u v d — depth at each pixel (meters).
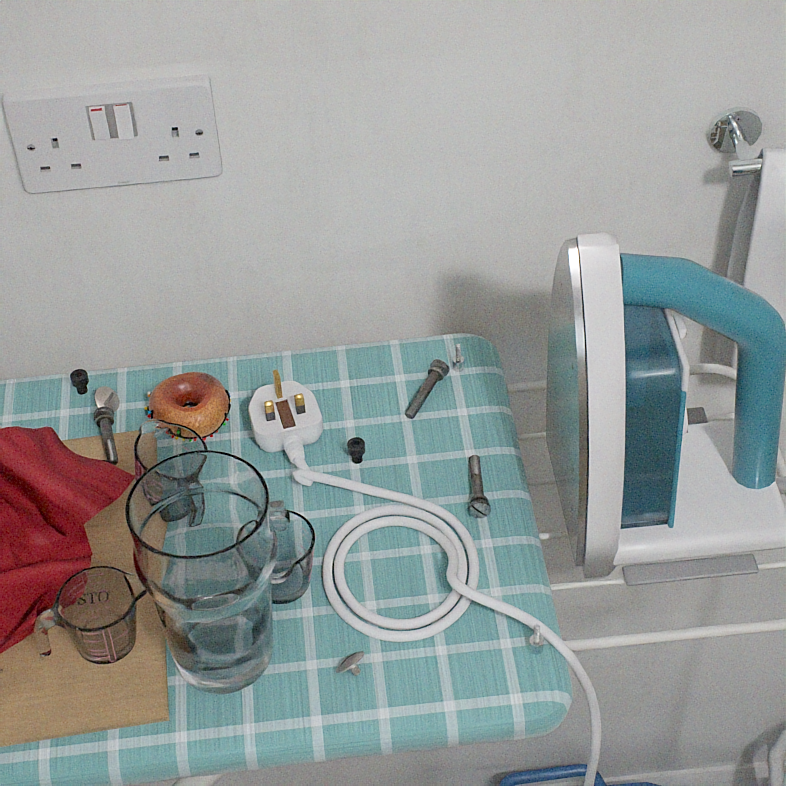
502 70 1.236
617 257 1.022
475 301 1.388
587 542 1.121
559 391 1.127
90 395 1.285
